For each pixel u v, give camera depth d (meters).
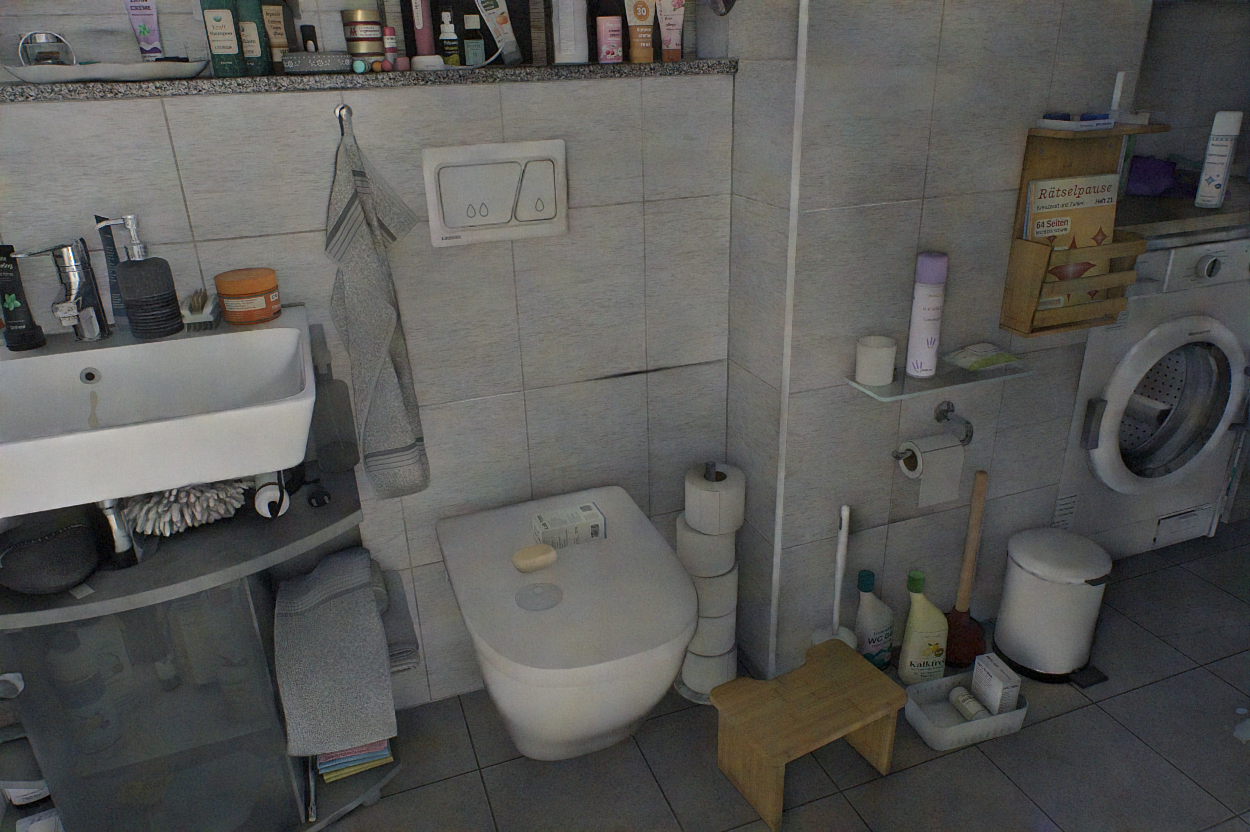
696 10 1.651
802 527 1.708
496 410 1.628
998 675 1.667
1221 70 2.524
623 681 1.271
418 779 1.622
